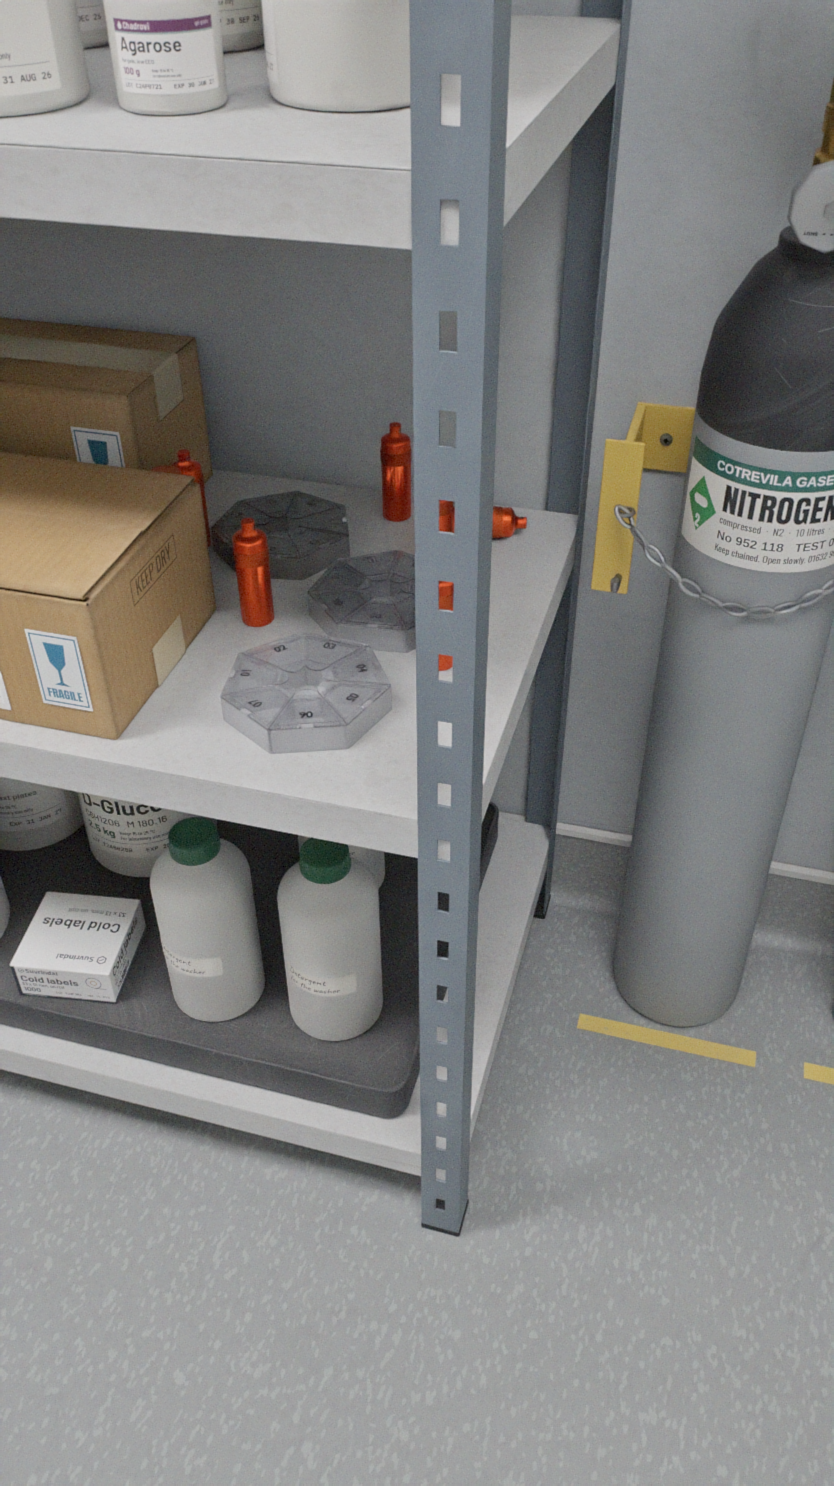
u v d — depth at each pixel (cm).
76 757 84.3
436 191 53.5
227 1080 110.2
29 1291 107.1
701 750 105.0
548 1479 94.9
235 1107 107.9
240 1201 113.7
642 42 87.4
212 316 110.3
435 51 50.0
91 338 108.9
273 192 55.7
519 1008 131.3
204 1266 108.7
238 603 99.6
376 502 113.3
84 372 102.7
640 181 93.2
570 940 138.9
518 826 136.5
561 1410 98.9
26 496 88.6
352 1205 113.3
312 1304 106.0
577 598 118.2
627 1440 97.1
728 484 89.8
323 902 102.8
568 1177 115.4
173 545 88.7
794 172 89.8
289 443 116.3
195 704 88.7
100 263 110.1
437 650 69.3
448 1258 109.2
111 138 58.1
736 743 103.3
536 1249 109.8
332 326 107.6
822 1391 99.9
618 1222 111.7
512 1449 96.6
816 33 84.1
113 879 129.9
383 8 59.0
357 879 104.7
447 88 66.8
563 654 121.3
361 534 108.5
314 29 59.5
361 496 114.3
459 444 60.8
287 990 117.8
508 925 124.8
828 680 116.1
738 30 85.3
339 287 105.2
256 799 81.8
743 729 102.2
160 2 58.4
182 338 108.8
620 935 128.7
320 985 107.5
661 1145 118.0
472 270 55.2
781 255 83.2
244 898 107.5
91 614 78.7
